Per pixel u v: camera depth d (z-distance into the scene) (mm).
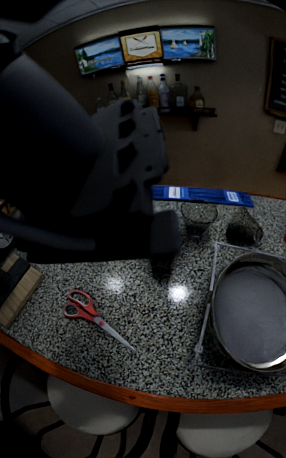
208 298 258
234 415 249
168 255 62
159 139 70
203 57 540
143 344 283
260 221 426
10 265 450
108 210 52
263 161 1065
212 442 203
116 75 817
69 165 52
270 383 166
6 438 433
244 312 275
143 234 69
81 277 407
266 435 363
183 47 517
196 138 1127
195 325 289
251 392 168
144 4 313
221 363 226
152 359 260
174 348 267
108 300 357
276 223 409
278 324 232
